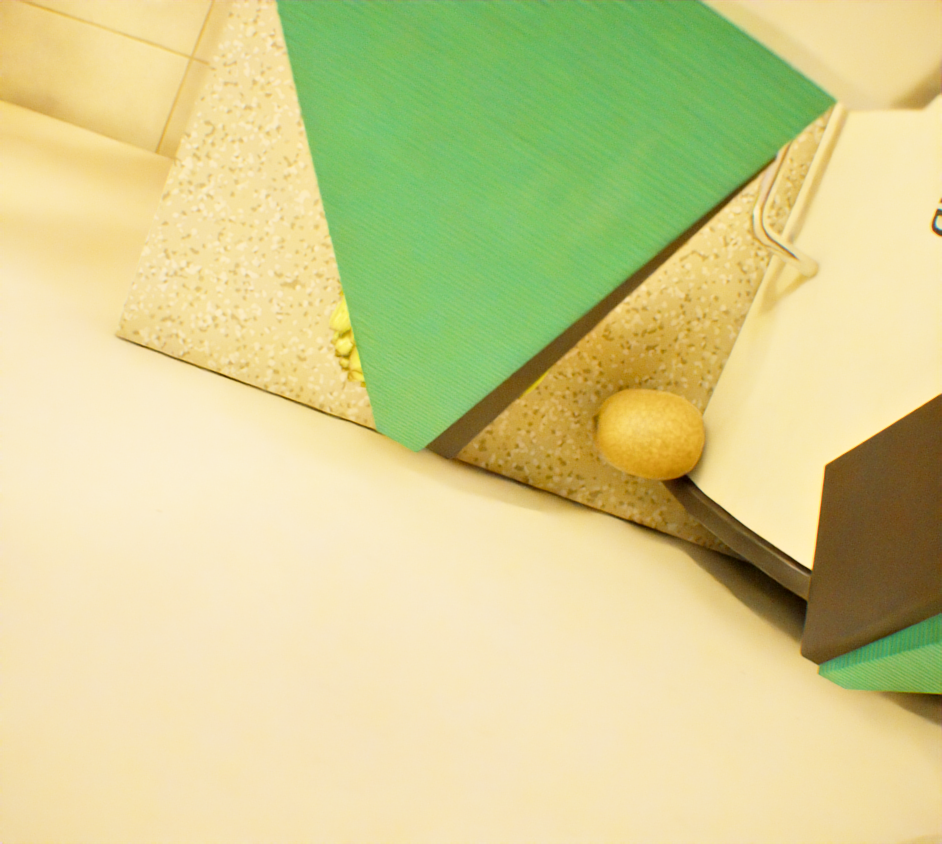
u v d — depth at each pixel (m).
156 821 0.193
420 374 0.056
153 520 0.321
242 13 0.453
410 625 0.323
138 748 0.213
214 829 0.198
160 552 0.303
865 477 0.073
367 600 0.329
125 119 1.319
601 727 0.305
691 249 0.495
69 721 0.211
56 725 0.208
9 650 0.225
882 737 0.377
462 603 0.355
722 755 0.316
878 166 0.429
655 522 0.528
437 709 0.280
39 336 0.445
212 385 0.478
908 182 0.413
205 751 0.222
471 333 0.051
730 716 0.347
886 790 0.332
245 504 0.363
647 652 0.375
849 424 0.418
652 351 0.506
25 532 0.280
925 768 0.362
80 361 0.436
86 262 0.610
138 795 0.198
